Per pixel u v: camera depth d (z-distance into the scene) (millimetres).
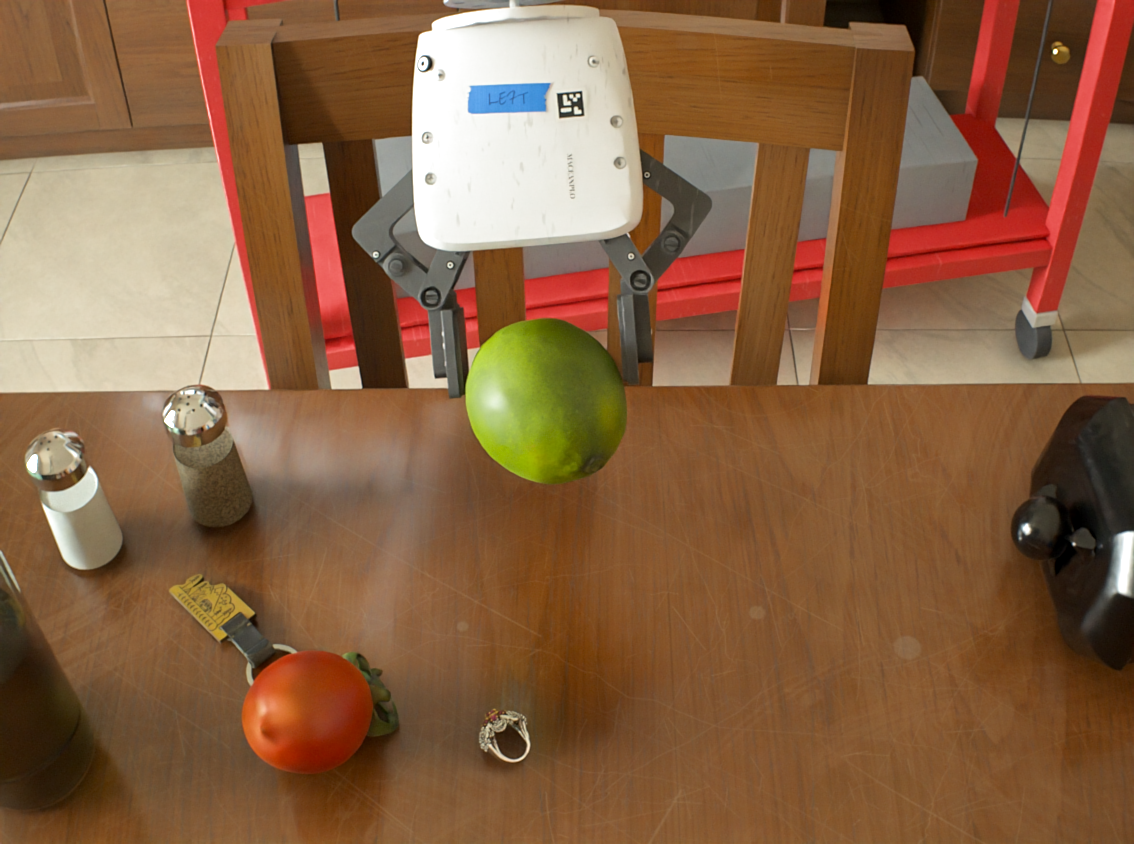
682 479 775
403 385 988
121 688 682
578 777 652
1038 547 660
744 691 683
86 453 690
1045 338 1850
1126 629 633
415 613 716
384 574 732
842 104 817
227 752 658
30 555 738
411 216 1609
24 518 756
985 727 665
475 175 613
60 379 1885
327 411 811
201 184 2173
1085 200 1691
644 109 840
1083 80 1581
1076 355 1905
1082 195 1684
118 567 734
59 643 699
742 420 804
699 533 750
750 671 691
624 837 630
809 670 691
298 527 753
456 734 668
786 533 749
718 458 785
